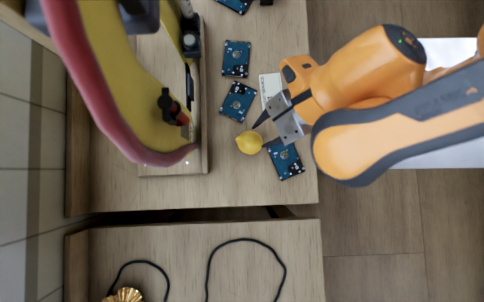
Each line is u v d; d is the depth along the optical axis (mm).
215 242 653
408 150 244
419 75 307
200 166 651
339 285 1486
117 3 260
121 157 673
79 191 625
